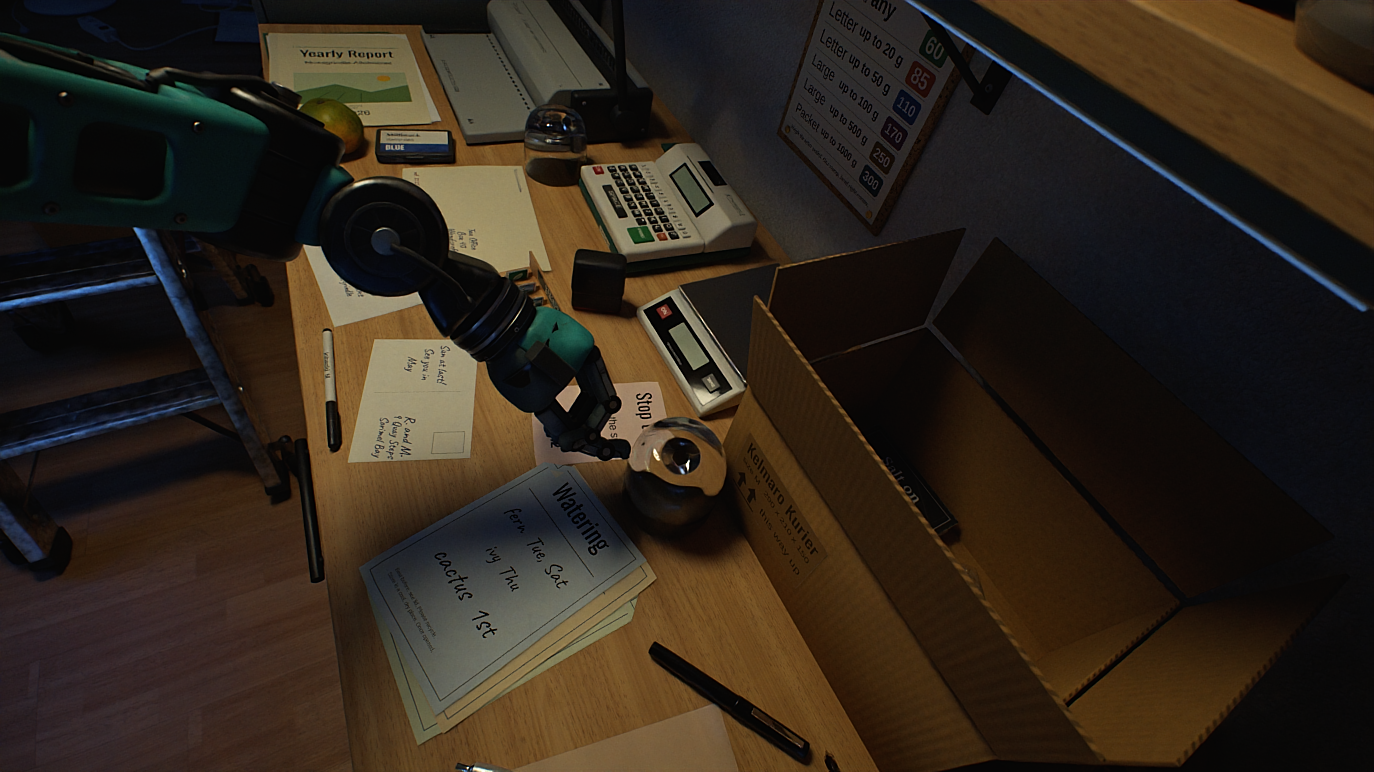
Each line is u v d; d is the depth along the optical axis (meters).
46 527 1.111
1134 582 0.446
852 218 0.737
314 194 0.334
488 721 0.418
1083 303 0.511
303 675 1.113
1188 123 0.178
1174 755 0.252
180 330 1.535
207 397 1.127
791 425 0.415
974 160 0.571
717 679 0.467
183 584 1.168
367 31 1.018
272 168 0.313
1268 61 0.162
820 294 0.452
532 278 0.684
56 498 1.218
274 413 1.442
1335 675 0.414
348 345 0.597
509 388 0.421
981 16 0.244
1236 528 0.385
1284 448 0.412
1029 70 0.232
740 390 0.627
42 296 0.929
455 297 0.375
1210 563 0.403
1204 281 0.430
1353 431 0.378
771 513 0.494
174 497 1.269
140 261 1.008
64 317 1.432
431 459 0.537
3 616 1.069
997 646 0.279
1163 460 0.414
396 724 0.405
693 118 1.017
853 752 0.453
